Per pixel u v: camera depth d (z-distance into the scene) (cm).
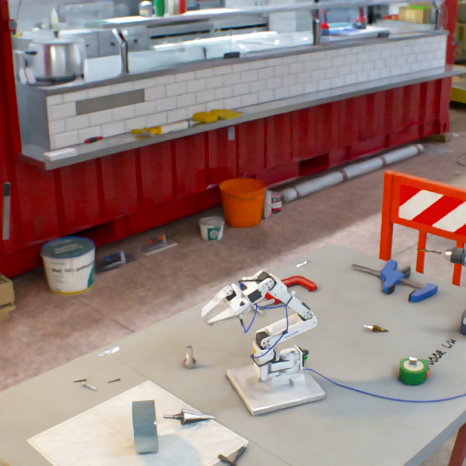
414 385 176.2
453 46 670.6
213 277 411.7
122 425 159.4
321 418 163.7
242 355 188.6
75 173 403.2
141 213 449.6
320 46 505.6
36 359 326.8
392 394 172.7
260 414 164.8
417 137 671.9
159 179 449.2
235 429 159.5
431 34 609.4
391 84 557.0
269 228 482.0
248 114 448.7
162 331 199.4
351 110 579.0
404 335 199.0
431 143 690.9
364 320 206.8
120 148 382.8
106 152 376.6
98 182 415.1
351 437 157.2
